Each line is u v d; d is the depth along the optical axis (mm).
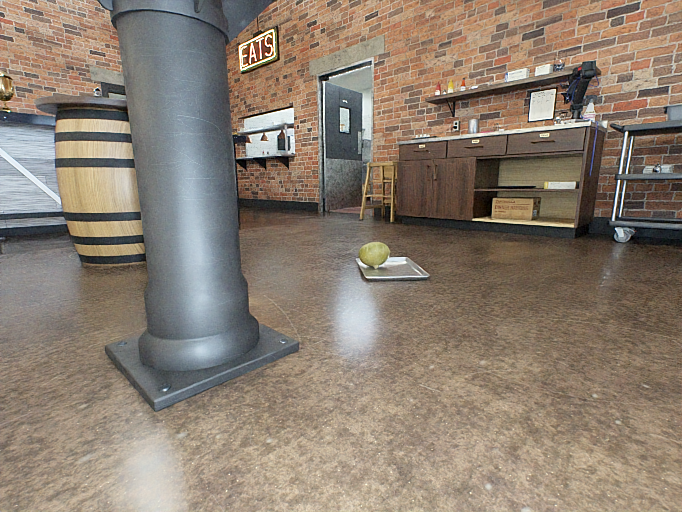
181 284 896
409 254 2443
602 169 3262
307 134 5911
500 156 3291
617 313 1352
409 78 4465
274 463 642
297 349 1055
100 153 2009
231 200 950
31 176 3436
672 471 630
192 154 850
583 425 741
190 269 893
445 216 3735
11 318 1346
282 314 1353
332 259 2301
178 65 807
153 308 911
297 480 606
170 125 824
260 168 6993
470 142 3443
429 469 627
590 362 992
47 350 1087
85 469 638
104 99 1936
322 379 908
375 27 4705
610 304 1448
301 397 834
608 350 1062
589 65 2783
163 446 688
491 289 1649
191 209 868
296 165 6222
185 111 828
